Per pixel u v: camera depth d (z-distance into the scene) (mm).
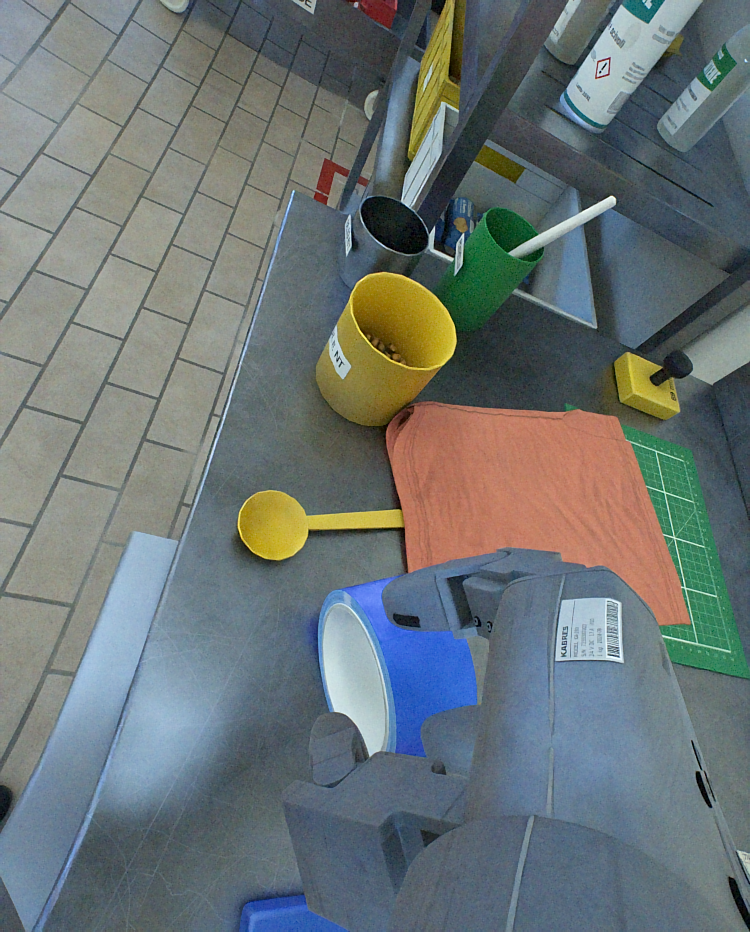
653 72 827
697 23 1038
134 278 1459
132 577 349
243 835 280
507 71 514
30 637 1014
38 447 1167
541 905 63
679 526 537
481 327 543
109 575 1114
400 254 450
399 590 209
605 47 582
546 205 1104
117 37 1849
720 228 671
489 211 472
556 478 491
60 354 1279
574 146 597
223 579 332
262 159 1899
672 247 893
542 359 569
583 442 526
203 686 302
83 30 1791
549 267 1036
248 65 2105
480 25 630
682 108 697
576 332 618
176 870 265
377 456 422
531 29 487
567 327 615
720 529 567
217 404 1394
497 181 1071
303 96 2174
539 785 88
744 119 843
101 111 1676
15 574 1048
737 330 726
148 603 346
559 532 463
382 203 481
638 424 589
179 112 1824
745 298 707
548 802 84
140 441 1266
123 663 326
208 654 310
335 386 404
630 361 598
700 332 762
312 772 148
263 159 1901
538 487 475
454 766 205
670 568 498
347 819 117
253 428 386
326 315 466
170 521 1213
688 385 670
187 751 286
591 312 864
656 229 667
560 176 622
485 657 384
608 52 581
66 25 1767
